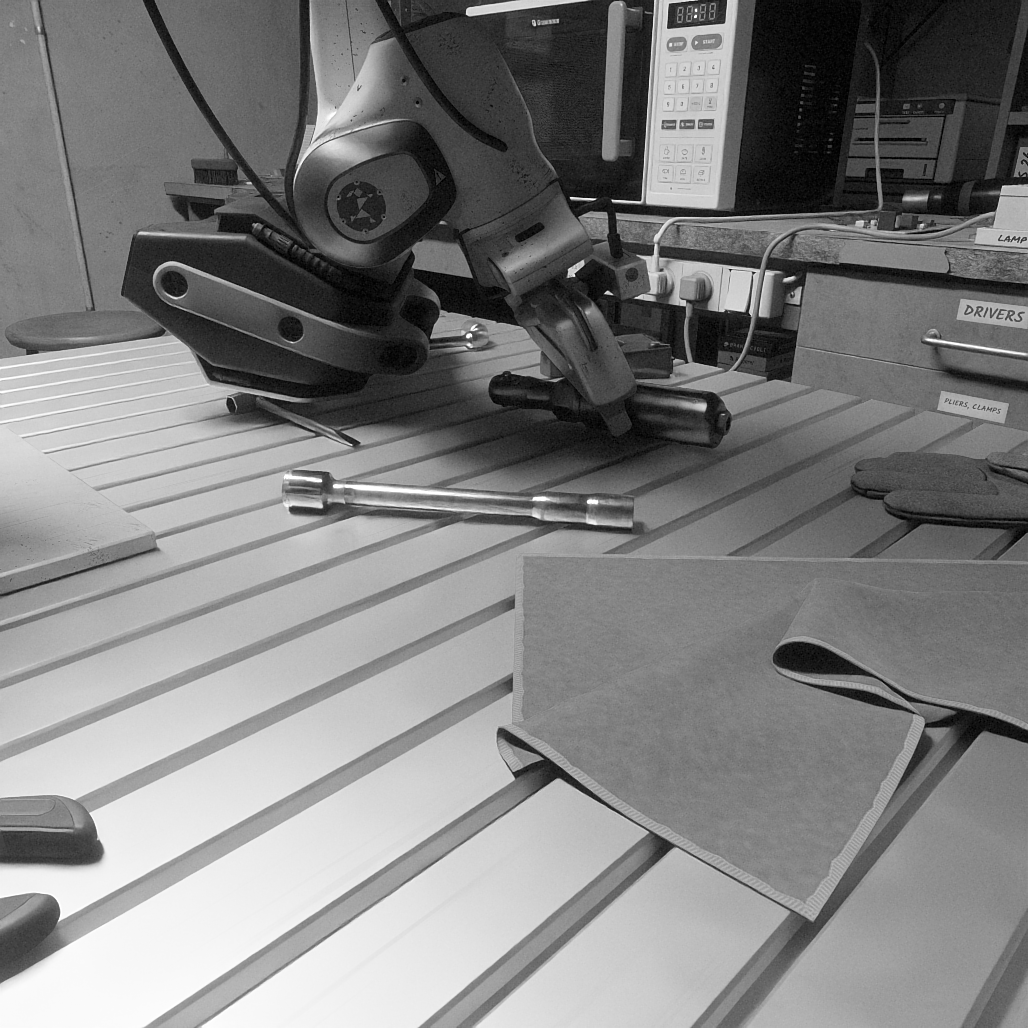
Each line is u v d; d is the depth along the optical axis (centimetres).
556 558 49.7
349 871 28.2
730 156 114.5
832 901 28.8
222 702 36.7
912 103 259.5
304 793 31.8
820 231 104.7
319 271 67.5
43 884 27.6
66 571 46.9
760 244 103.9
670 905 27.1
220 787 31.8
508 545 52.2
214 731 34.8
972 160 265.1
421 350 74.8
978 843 29.7
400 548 50.9
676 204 120.0
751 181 119.7
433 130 56.9
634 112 121.1
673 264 113.0
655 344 88.5
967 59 443.4
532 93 150.9
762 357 316.9
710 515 56.1
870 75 449.9
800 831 30.0
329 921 27.1
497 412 78.0
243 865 28.4
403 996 24.1
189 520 54.3
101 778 32.2
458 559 49.7
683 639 41.4
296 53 228.6
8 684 38.4
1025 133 222.2
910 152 263.7
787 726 34.4
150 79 205.1
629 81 120.3
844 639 38.9
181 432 70.7
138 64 202.4
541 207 60.3
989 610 43.3
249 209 68.0
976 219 93.3
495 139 56.7
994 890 27.8
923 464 61.6
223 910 26.7
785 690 37.3
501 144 57.0
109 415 74.9
